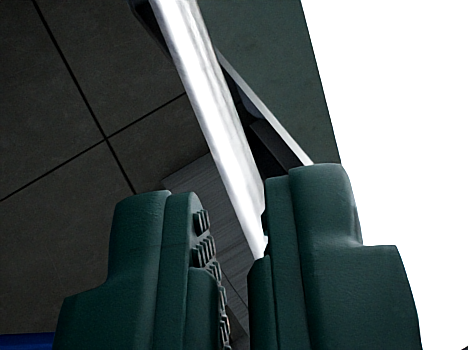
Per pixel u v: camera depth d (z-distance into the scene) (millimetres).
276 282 108
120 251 120
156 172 1700
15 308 1750
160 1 348
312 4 330
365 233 441
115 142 1607
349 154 393
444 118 376
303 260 109
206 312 107
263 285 109
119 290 110
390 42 332
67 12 1395
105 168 1634
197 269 114
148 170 1687
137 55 1510
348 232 115
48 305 1789
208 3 683
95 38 1450
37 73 1439
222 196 1668
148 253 117
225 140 409
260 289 108
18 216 1608
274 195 125
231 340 2162
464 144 395
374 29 324
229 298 1552
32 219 1628
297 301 104
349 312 99
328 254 109
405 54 340
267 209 122
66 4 1385
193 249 120
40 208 1620
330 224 116
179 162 1712
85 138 1569
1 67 1400
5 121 1468
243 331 1573
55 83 1468
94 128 1565
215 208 1657
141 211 126
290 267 110
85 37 1440
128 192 1698
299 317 102
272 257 113
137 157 1654
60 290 1778
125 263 117
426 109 367
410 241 423
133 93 1557
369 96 346
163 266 115
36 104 1476
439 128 379
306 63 631
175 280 112
